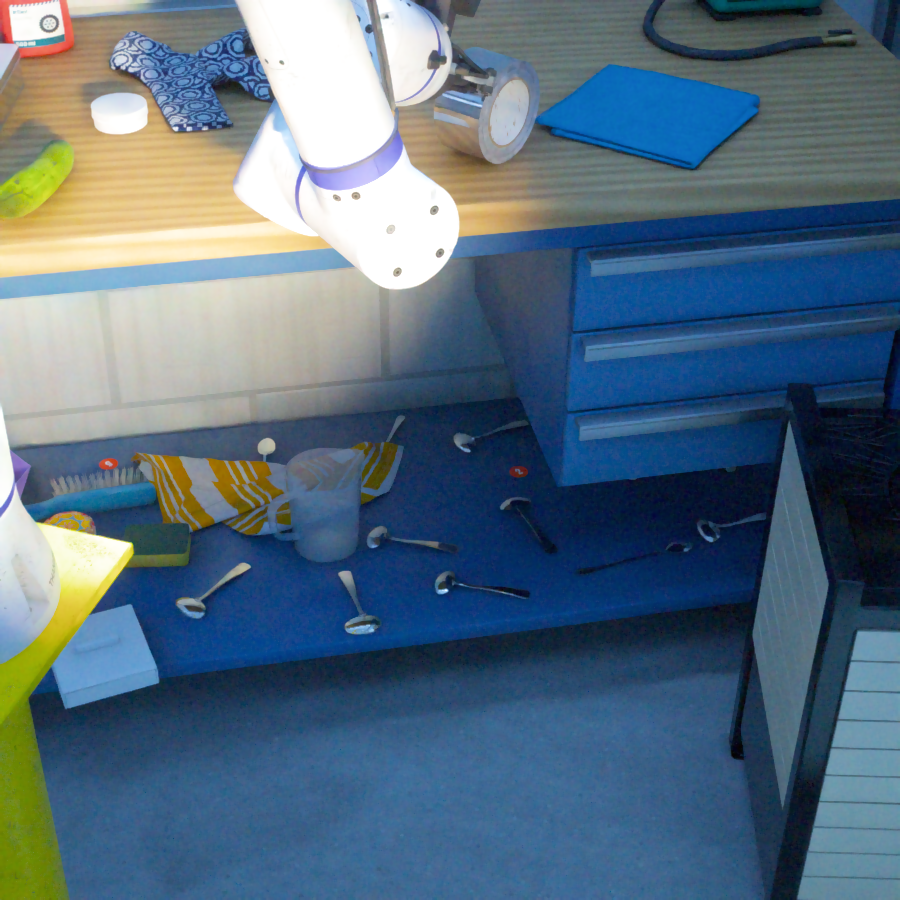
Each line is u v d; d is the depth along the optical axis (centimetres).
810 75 207.8
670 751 232.6
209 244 173.6
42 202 174.1
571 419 203.4
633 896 211.5
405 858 216.2
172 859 215.5
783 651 195.8
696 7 227.1
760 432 211.0
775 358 204.2
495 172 183.7
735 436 210.5
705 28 220.6
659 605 229.8
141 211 175.1
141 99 193.1
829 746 183.1
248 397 267.0
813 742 181.5
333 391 269.5
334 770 228.9
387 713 238.2
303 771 228.7
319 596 229.2
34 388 257.6
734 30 220.2
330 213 137.9
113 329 254.2
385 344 266.3
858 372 208.3
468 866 215.2
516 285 222.6
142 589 230.0
